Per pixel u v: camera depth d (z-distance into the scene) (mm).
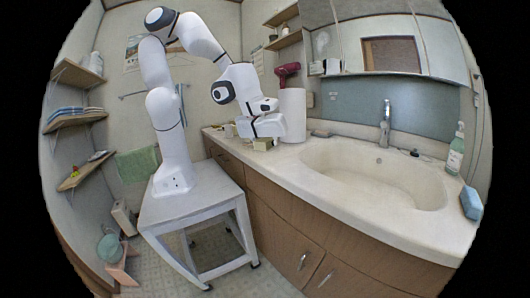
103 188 581
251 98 389
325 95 668
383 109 396
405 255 87
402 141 384
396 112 387
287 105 519
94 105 479
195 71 1044
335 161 538
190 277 354
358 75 485
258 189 457
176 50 856
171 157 405
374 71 332
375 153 419
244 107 409
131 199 855
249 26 1032
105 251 244
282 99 526
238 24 1120
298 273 373
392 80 360
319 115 749
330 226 226
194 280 368
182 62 942
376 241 141
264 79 1076
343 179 488
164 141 381
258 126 470
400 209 140
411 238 83
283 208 354
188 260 491
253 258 571
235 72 348
